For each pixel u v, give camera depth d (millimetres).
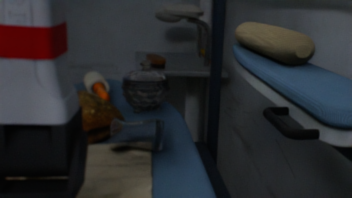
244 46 860
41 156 358
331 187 866
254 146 1418
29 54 333
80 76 2118
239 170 1617
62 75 367
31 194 357
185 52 2278
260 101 1353
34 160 358
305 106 447
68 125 366
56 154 360
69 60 2080
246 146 1518
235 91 1685
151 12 2159
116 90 1082
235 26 1688
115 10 2094
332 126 418
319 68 640
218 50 985
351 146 421
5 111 343
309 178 975
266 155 1290
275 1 1212
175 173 608
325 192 893
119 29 2125
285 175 1128
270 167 1252
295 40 615
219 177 869
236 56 781
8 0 319
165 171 612
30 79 340
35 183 383
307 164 986
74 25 2046
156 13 1889
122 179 570
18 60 333
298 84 493
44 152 358
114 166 610
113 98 999
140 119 852
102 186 545
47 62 342
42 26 332
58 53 355
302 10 1018
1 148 348
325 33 896
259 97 1364
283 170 1144
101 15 2077
